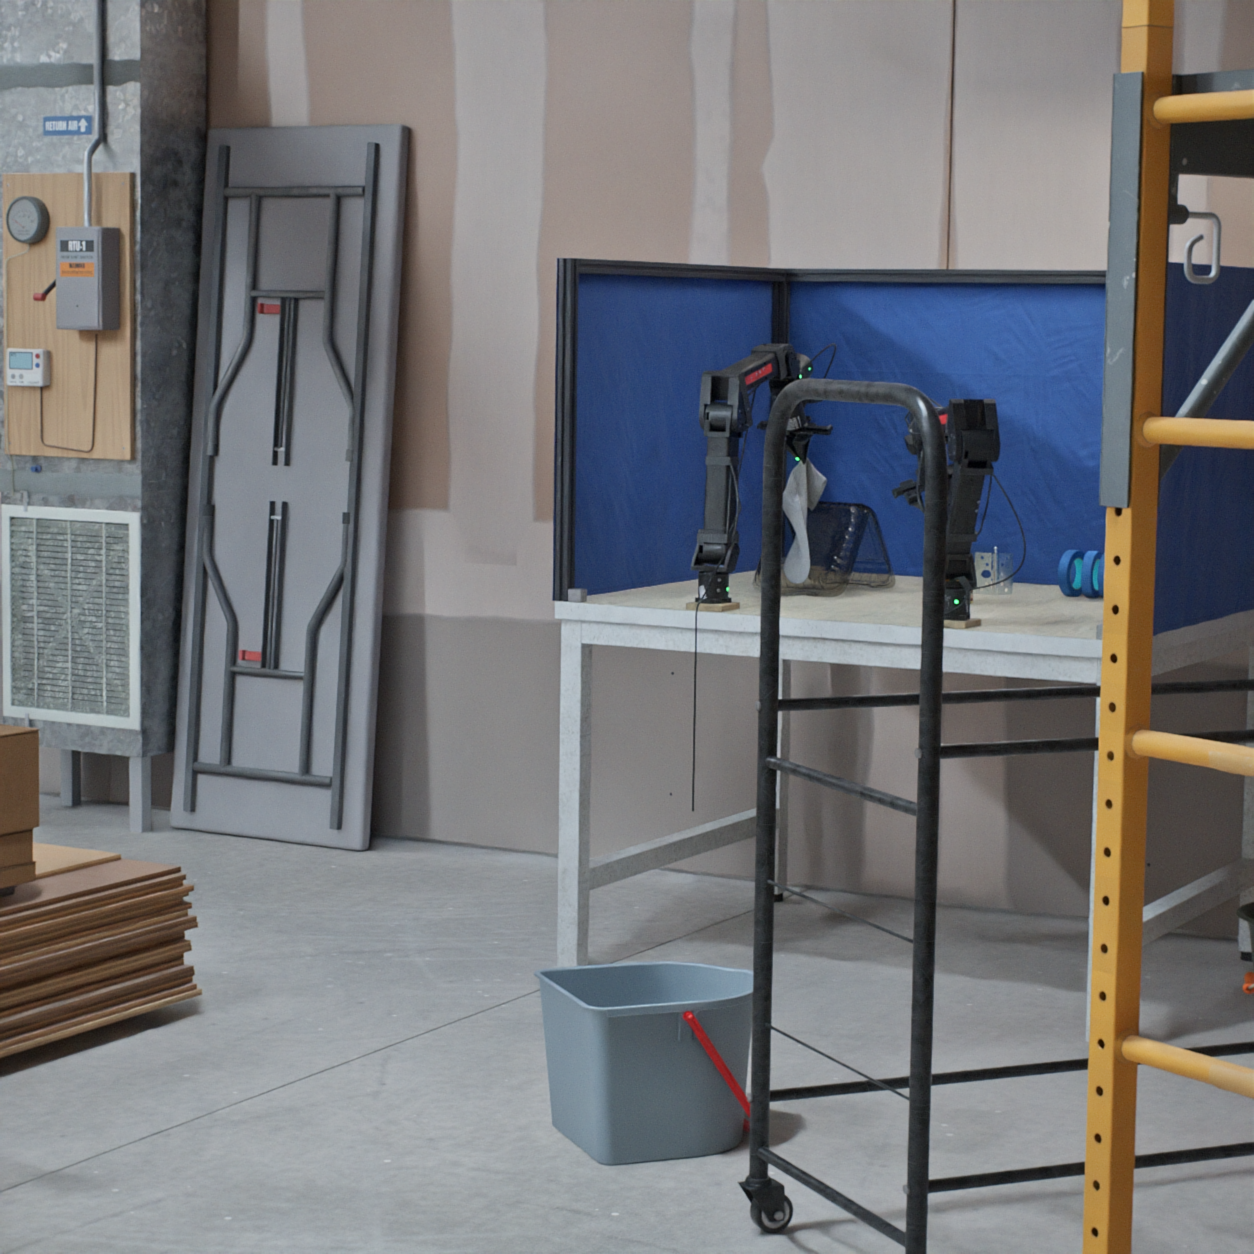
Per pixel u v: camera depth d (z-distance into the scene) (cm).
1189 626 560.6
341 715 730.5
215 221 750.4
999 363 643.7
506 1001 574.8
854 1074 523.1
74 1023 528.1
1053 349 637.3
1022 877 664.1
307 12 741.3
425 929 640.9
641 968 492.0
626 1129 464.3
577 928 594.1
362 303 727.7
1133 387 295.2
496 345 721.6
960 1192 453.1
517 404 720.1
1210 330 558.3
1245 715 634.8
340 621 733.4
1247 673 633.8
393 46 729.3
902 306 654.2
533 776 727.2
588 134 703.7
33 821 520.3
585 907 596.4
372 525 728.7
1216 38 625.1
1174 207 297.1
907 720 674.9
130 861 562.7
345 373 732.9
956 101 655.9
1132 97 292.6
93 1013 533.9
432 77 724.4
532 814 728.3
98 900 535.0
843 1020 563.3
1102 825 301.9
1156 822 647.1
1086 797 654.8
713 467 574.8
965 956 621.7
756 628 566.7
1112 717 300.0
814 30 671.6
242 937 630.0
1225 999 585.5
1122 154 294.1
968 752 380.4
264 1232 428.4
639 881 699.0
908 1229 385.1
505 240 717.7
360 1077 516.1
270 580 743.8
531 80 710.2
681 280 628.0
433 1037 545.4
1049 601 603.8
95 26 734.8
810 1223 436.5
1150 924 554.9
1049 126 645.4
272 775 740.5
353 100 736.6
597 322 597.4
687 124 690.2
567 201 708.2
